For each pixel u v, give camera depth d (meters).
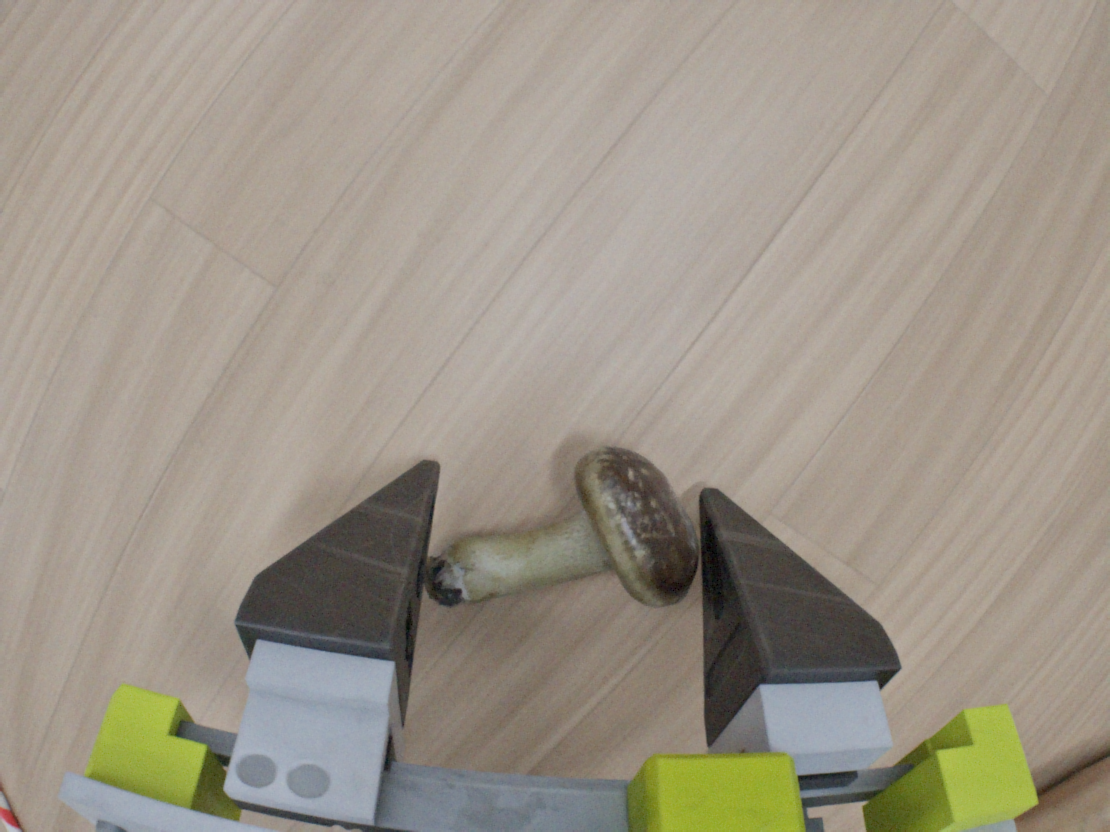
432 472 0.154
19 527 0.162
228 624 0.169
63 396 0.157
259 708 0.097
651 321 0.163
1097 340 0.172
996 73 0.158
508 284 0.160
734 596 0.129
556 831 0.092
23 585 0.164
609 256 0.160
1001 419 0.173
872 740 0.101
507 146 0.155
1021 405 0.173
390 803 0.092
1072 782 0.185
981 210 0.163
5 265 0.150
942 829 0.089
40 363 0.155
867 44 0.155
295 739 0.094
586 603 0.173
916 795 0.100
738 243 0.161
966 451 0.174
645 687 0.179
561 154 0.156
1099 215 0.166
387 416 0.163
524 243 0.159
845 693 0.109
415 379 0.162
